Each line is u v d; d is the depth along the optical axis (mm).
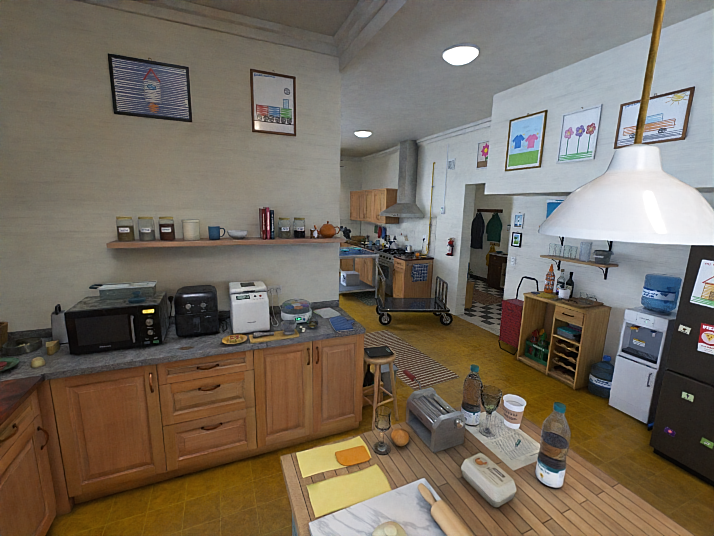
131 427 1957
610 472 2288
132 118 2159
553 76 3043
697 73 2146
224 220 2492
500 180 3669
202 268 2490
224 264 2548
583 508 1008
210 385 2099
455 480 1101
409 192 6415
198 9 2136
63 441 1830
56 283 2153
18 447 1499
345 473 1120
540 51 2667
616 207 526
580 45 2557
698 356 2192
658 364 2705
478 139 4892
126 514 1902
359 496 1030
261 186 2555
